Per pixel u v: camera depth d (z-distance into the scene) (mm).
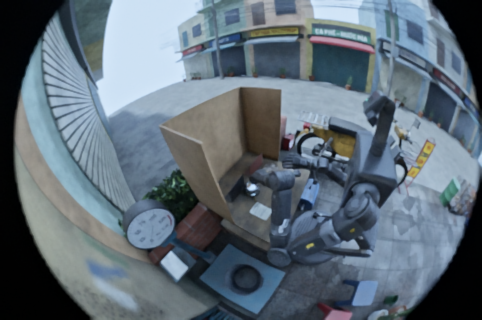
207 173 403
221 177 900
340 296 449
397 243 576
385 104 245
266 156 1033
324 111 3379
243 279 753
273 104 756
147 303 154
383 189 263
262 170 592
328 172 661
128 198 1221
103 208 502
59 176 170
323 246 296
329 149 1605
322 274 709
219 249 1051
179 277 461
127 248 430
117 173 1496
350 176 418
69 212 149
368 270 540
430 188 752
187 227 806
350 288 475
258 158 901
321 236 308
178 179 848
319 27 5007
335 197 1365
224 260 908
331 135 1319
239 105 856
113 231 431
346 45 4249
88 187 447
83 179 424
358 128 1143
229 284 627
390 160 295
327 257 689
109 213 543
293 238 892
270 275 768
